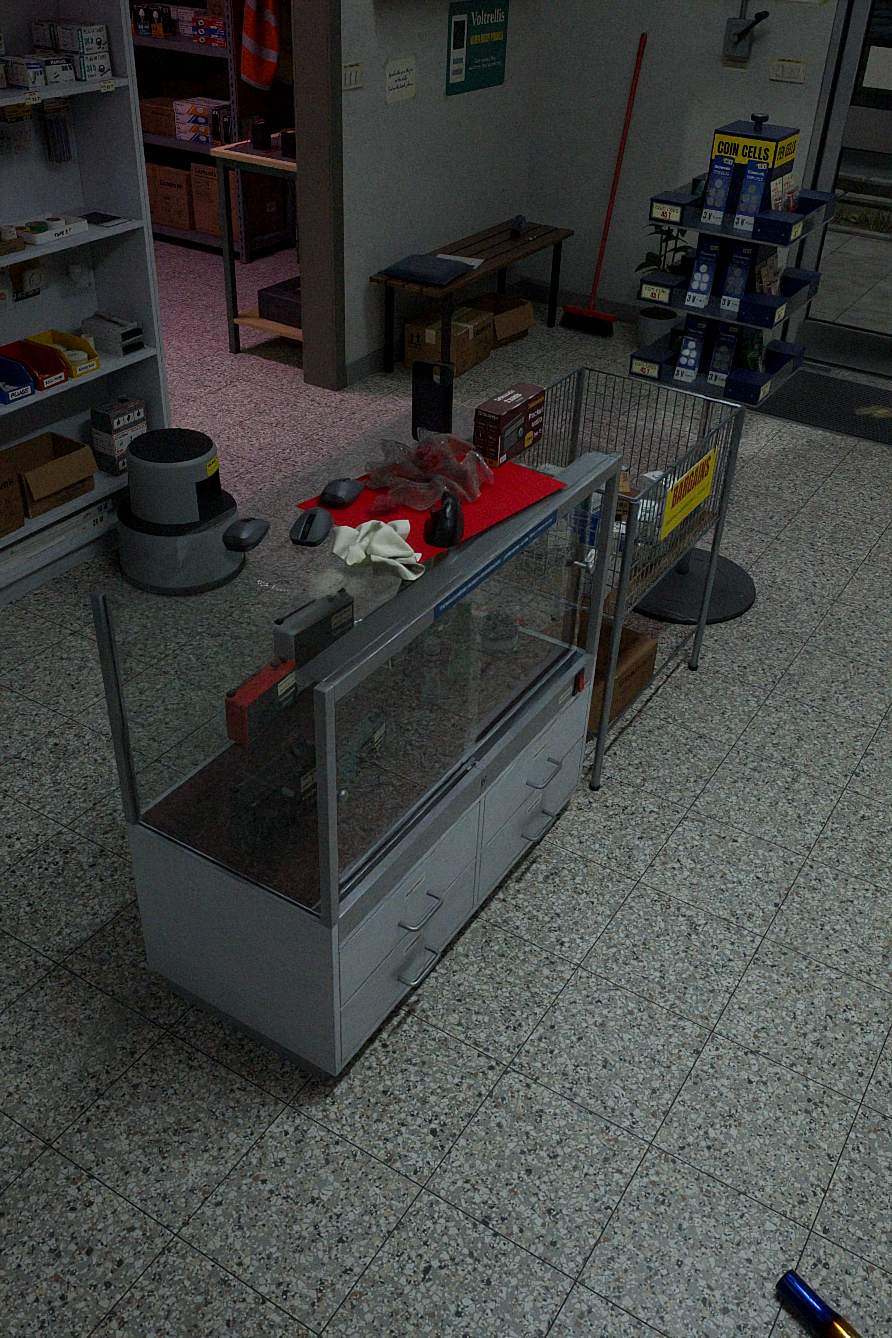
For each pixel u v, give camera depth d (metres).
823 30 4.863
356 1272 1.952
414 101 4.850
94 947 2.497
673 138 5.387
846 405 5.120
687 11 5.105
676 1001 2.437
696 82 5.221
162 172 6.518
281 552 3.898
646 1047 2.341
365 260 4.926
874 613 3.723
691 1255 1.997
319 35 4.293
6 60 3.064
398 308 5.254
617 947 2.551
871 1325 1.913
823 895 2.702
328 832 1.831
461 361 5.204
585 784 2.991
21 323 3.539
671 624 3.625
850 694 3.357
